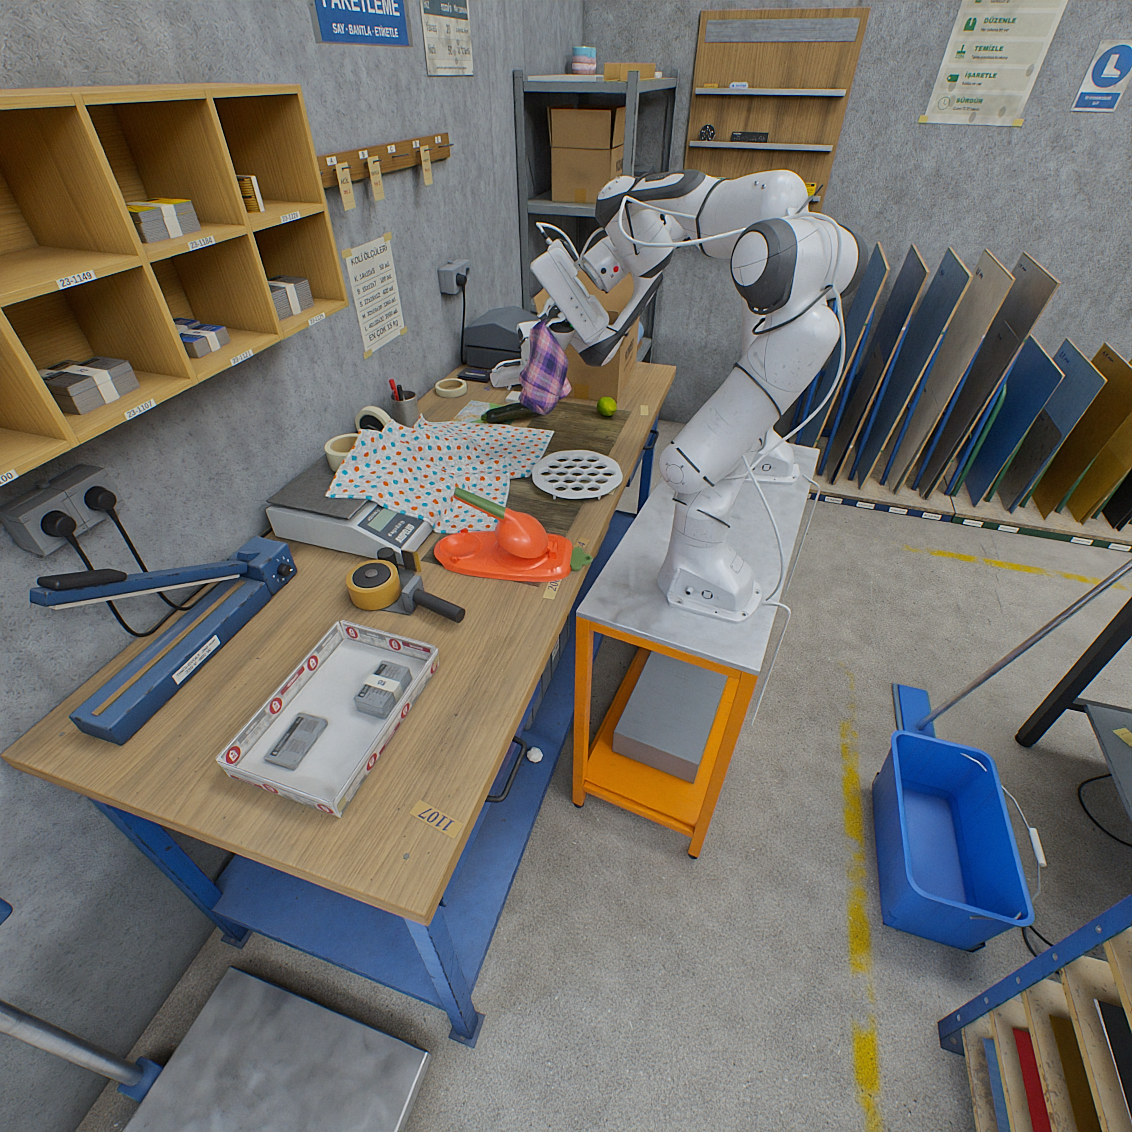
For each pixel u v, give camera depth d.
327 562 1.298
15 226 0.821
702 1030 1.352
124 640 1.108
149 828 1.145
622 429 1.773
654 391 1.980
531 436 1.728
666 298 3.221
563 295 1.252
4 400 0.757
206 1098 1.201
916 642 2.261
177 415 1.119
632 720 1.694
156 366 0.925
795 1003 1.391
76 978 1.153
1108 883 1.597
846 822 1.723
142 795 0.884
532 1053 1.320
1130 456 2.550
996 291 2.382
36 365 0.878
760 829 1.707
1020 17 2.222
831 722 1.985
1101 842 1.681
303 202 1.118
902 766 1.733
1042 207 2.529
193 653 1.041
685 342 3.333
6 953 1.014
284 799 0.880
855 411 2.875
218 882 1.404
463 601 1.205
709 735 1.773
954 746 1.633
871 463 2.878
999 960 1.459
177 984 1.417
